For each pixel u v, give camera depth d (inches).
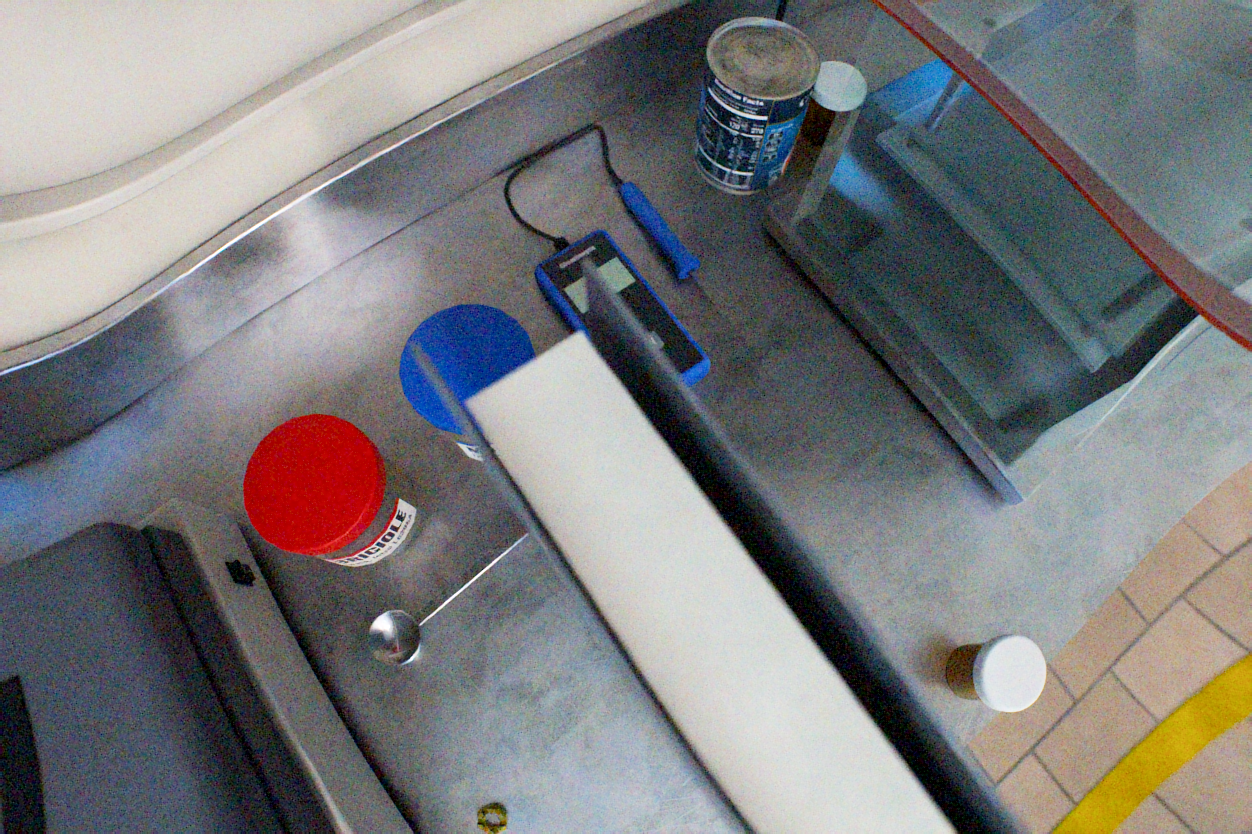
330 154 18.33
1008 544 18.84
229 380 19.93
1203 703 50.06
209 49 13.00
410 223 21.88
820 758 6.09
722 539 6.76
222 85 13.80
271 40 13.70
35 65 12.09
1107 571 18.57
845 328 21.04
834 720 6.21
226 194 16.91
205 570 14.62
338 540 14.58
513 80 19.63
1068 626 18.02
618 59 21.48
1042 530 18.99
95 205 13.48
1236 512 55.48
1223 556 54.08
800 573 6.86
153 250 16.57
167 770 10.49
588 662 17.53
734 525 8.14
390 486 17.59
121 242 15.71
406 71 17.63
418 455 19.30
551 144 22.99
